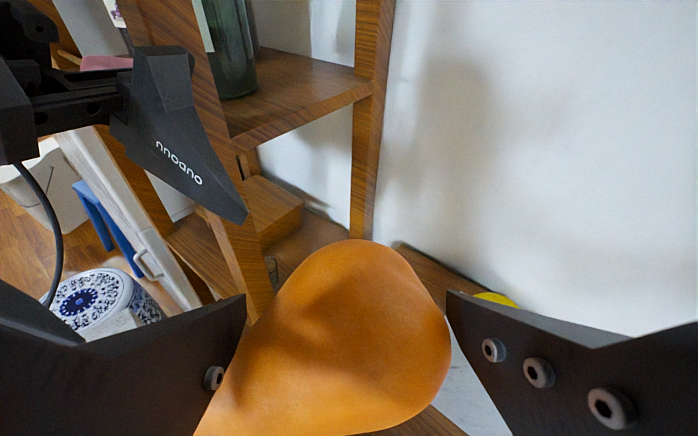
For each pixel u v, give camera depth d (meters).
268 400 0.086
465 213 0.443
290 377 0.085
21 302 0.071
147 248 0.739
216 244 0.621
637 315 0.359
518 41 0.295
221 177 0.129
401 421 0.091
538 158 0.339
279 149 0.685
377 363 0.080
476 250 0.466
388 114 0.440
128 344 0.059
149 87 0.123
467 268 0.499
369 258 0.097
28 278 1.530
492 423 0.339
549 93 0.300
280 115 0.287
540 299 0.437
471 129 0.371
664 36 0.233
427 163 0.440
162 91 0.123
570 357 0.058
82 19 0.468
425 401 0.088
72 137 0.528
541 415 0.066
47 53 0.113
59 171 1.660
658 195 0.287
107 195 0.679
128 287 0.950
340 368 0.080
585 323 0.410
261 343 0.093
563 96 0.294
